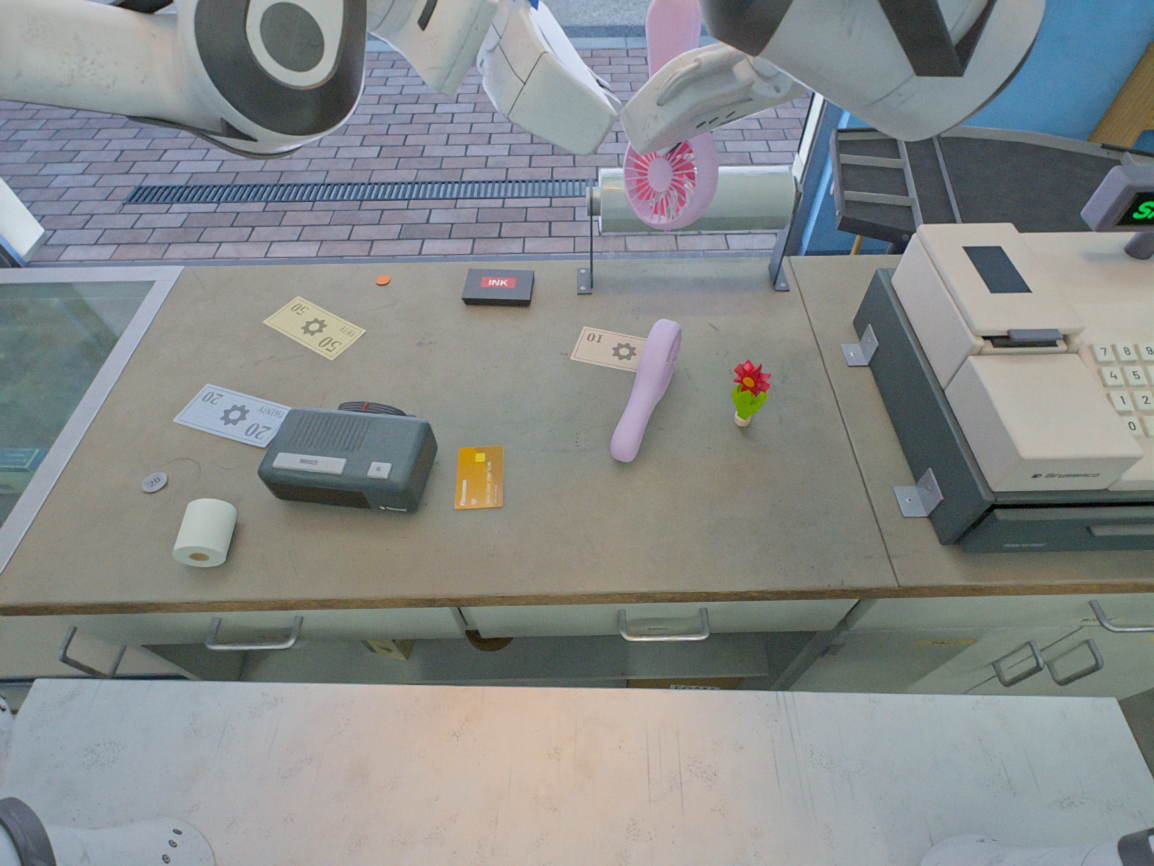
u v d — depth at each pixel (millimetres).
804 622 771
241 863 543
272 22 328
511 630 774
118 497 712
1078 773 582
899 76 303
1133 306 647
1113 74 1767
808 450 746
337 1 342
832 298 912
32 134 3051
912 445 720
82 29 374
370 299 916
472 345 857
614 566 657
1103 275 675
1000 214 1366
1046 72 1759
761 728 607
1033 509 597
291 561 662
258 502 707
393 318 891
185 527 635
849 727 607
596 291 924
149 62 399
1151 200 623
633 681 1240
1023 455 550
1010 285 648
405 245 2495
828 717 612
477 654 1104
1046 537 622
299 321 887
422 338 866
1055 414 577
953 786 576
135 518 695
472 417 780
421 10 381
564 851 547
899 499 701
